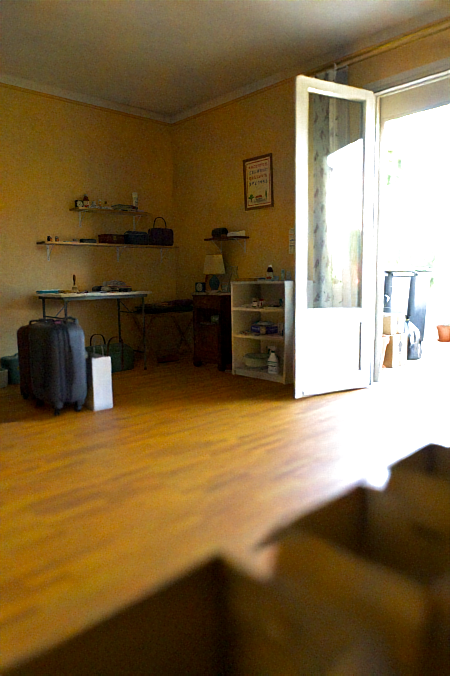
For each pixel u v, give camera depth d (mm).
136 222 4989
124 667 851
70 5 3043
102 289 4502
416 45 3247
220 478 2090
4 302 4187
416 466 1572
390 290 5508
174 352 5343
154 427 2816
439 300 6414
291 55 3778
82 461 2308
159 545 1574
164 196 5191
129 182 4898
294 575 1038
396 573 1271
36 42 3512
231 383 3947
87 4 3035
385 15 3214
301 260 3286
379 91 3463
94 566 1464
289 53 3743
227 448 2454
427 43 3194
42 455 2394
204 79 4213
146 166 5014
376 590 914
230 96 4515
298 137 3174
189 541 1595
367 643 759
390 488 1411
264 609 919
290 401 3355
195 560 1488
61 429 2803
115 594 1333
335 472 2136
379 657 728
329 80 3490
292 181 4094
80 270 4626
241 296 4288
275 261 4313
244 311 4328
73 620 1234
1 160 4078
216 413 3086
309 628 843
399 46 3247
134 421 2939
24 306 4303
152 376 4273
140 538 1618
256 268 4486
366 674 700
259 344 4492
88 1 3002
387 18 3252
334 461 2263
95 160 4636
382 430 2702
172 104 4810
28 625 1218
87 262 4666
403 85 3353
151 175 5063
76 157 4509
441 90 3336
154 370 4548
